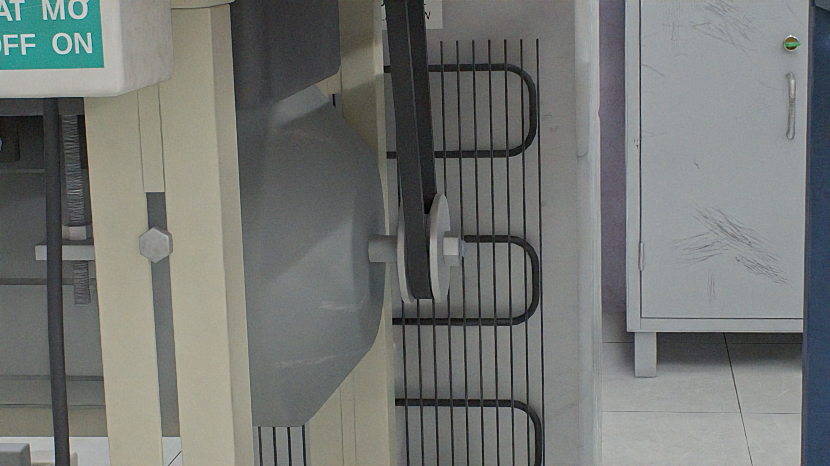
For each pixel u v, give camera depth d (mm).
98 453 2213
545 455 1166
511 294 1128
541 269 1118
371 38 939
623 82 2855
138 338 607
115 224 599
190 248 597
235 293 613
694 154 2408
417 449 1180
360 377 982
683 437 2202
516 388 1159
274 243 766
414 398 1161
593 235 1192
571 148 1118
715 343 2694
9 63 516
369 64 942
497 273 1144
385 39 1122
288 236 772
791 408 2319
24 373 821
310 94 832
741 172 2403
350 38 941
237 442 615
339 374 836
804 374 1090
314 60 716
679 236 2436
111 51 511
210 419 609
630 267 2458
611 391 2433
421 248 816
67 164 740
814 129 1044
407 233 812
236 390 614
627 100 2408
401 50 760
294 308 779
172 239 597
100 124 592
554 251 1135
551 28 1104
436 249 817
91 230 749
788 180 2395
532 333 1149
